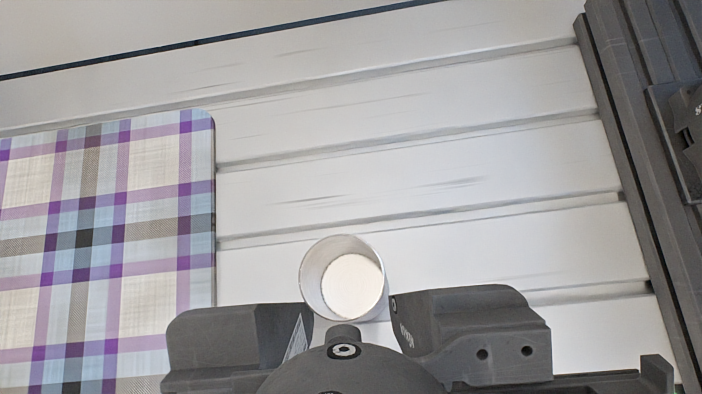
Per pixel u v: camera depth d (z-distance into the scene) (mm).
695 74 235
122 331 269
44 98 336
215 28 319
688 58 238
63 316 278
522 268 249
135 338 267
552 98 275
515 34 292
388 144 295
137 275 278
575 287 251
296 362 99
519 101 278
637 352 228
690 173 215
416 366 100
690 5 247
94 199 299
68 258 289
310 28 318
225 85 315
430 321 131
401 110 288
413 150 279
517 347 111
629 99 236
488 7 301
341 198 277
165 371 258
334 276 227
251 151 296
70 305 279
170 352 129
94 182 303
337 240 192
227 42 325
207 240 278
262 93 318
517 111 276
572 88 275
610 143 258
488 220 259
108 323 272
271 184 287
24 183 311
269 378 102
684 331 217
